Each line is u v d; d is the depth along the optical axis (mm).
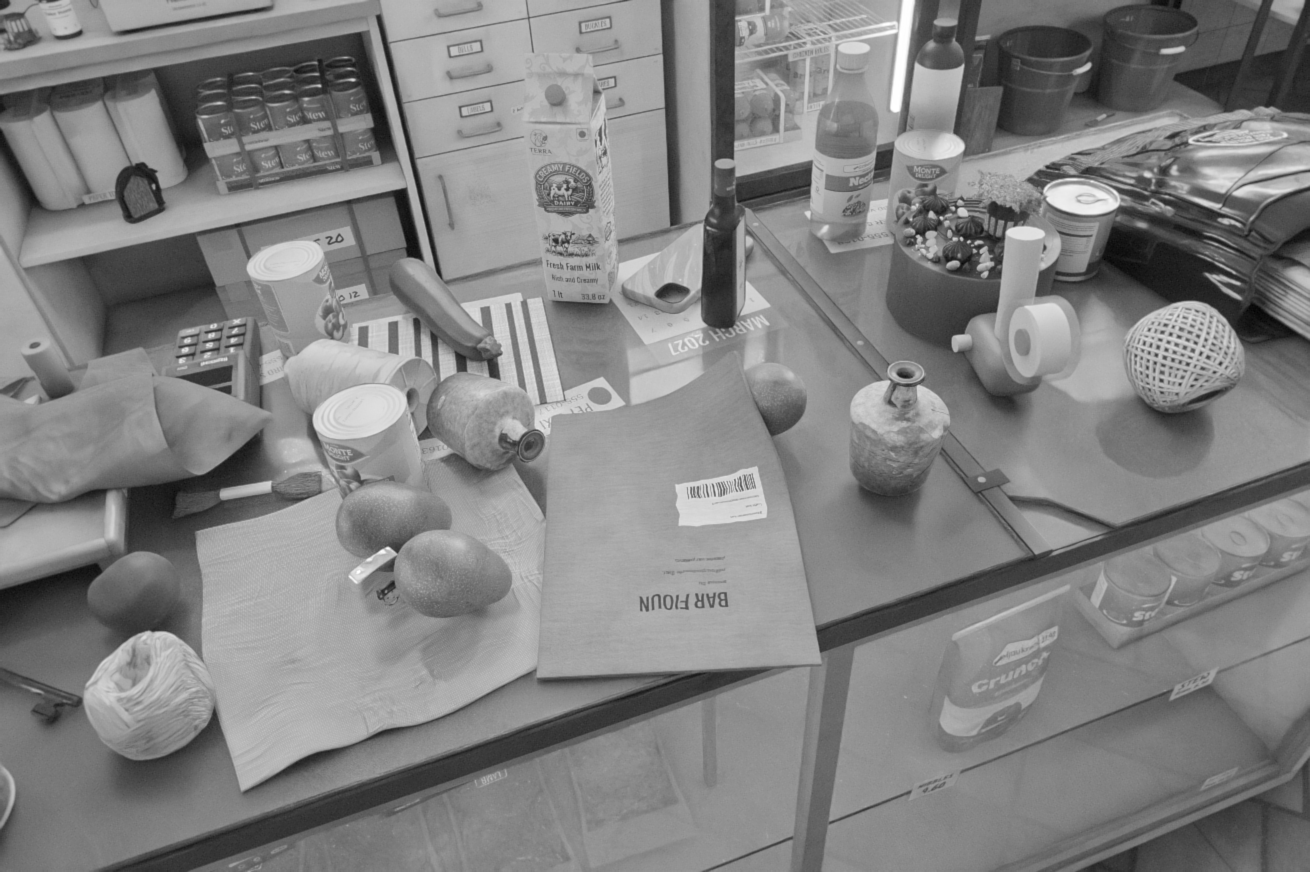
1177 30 3031
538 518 837
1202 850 1504
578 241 1017
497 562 744
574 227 1006
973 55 2825
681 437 889
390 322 1069
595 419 925
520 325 1051
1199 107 3065
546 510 839
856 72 1019
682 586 770
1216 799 1417
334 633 758
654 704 726
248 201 2210
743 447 848
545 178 973
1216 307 976
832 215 1116
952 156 1068
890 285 1025
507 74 2271
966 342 930
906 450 778
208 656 744
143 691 655
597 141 954
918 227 988
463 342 986
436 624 761
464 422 835
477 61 2228
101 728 655
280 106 2157
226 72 2373
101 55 1842
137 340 2508
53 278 2264
